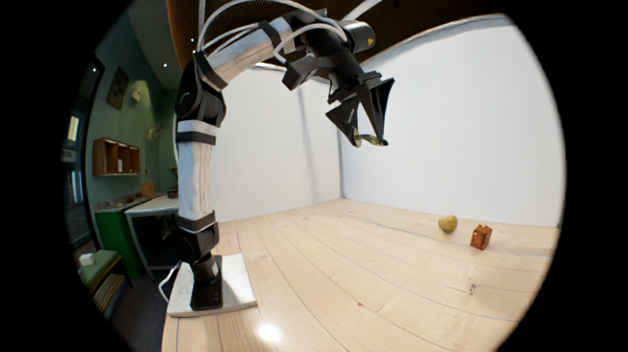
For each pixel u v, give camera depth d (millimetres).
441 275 197
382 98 195
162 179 2283
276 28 160
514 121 158
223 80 204
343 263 336
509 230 172
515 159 183
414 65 496
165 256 922
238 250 405
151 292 516
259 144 763
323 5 1146
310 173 947
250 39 168
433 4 574
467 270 167
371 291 223
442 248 288
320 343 122
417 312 137
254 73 710
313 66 156
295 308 199
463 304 97
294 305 207
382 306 178
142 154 1514
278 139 822
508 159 214
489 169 300
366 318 160
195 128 177
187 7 524
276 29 161
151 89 1426
